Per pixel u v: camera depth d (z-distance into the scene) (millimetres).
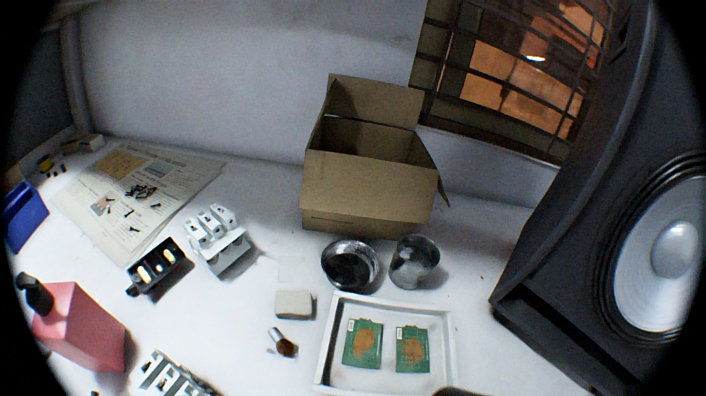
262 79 492
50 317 63
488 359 258
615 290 151
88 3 239
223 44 436
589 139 221
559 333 232
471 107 513
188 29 403
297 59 464
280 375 217
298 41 439
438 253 350
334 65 470
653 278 117
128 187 400
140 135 585
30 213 166
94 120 540
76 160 420
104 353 114
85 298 122
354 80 451
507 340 284
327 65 471
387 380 230
